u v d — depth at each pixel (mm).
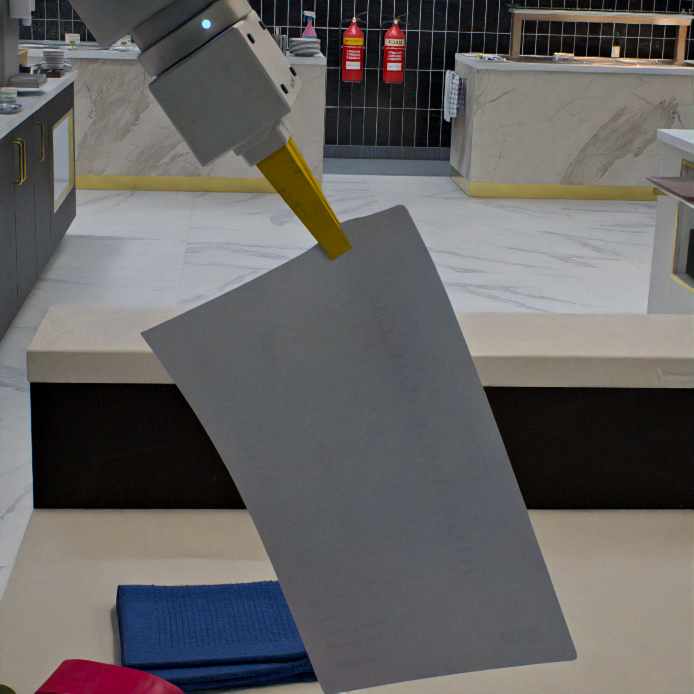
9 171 5448
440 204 9230
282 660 1270
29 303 6286
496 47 11075
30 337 5737
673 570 1531
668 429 1677
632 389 1660
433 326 824
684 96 9488
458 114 10032
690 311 5411
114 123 9234
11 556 3666
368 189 9732
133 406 1616
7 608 1389
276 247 7682
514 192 9576
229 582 1464
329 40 10957
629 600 1454
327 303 868
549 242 8087
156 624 1320
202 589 1391
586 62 9594
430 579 876
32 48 9165
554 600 811
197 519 1624
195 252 7481
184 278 6874
